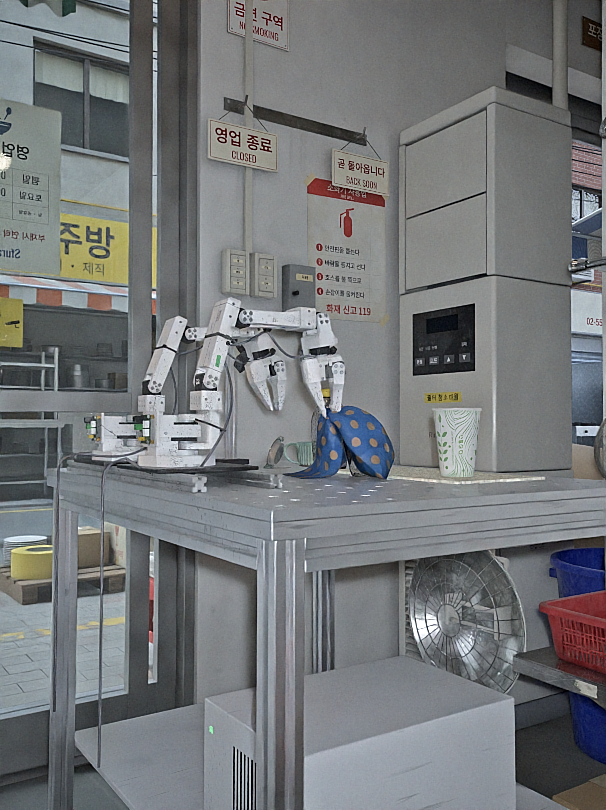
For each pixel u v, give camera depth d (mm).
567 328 2239
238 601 2116
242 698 1137
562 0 2350
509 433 2095
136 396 1998
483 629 1611
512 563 2090
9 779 1795
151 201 2033
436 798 1056
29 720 1836
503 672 1665
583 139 3334
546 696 2157
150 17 2045
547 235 2199
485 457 2090
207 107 2098
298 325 1215
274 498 903
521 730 2091
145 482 1100
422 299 2314
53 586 1474
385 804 1007
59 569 1454
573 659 1378
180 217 2115
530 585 2127
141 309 2011
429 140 2308
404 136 2398
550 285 2203
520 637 1639
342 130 2345
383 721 1051
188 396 2069
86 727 1910
